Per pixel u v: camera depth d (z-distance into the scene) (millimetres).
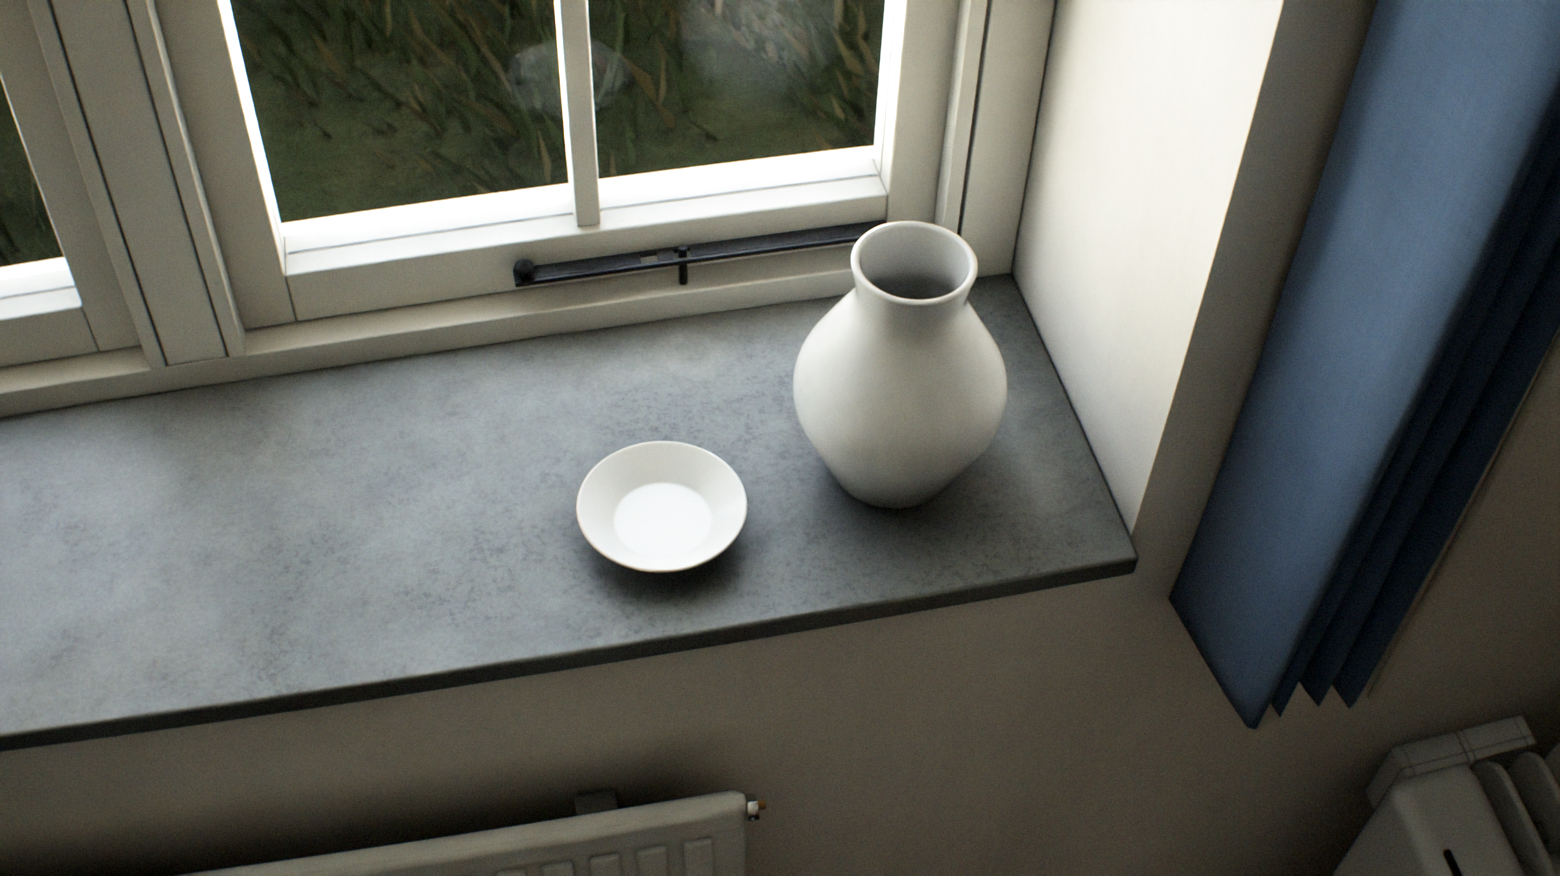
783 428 1169
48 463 1129
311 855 1210
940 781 1328
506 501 1120
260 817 1154
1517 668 1436
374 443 1150
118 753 1057
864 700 1203
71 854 1143
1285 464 986
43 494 1111
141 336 1132
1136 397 1070
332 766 1121
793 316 1241
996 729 1282
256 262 1137
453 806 1196
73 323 1138
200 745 1070
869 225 1230
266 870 1103
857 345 1027
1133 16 973
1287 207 903
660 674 1119
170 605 1054
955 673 1202
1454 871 1269
